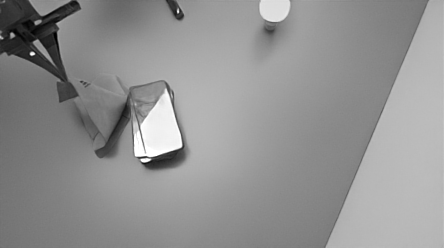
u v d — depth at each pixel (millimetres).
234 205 594
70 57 697
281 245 571
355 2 742
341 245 501
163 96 613
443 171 329
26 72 685
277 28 720
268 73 683
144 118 598
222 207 593
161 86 620
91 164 620
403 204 375
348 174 612
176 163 620
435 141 377
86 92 540
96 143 605
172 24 724
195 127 644
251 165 619
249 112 654
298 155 625
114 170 616
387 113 615
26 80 679
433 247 284
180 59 695
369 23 723
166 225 583
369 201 480
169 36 714
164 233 579
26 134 640
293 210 591
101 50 702
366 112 653
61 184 608
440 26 570
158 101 610
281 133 639
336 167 617
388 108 625
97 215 589
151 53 700
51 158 624
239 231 579
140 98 612
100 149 620
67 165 620
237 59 694
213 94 667
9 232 580
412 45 686
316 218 586
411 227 334
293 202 596
